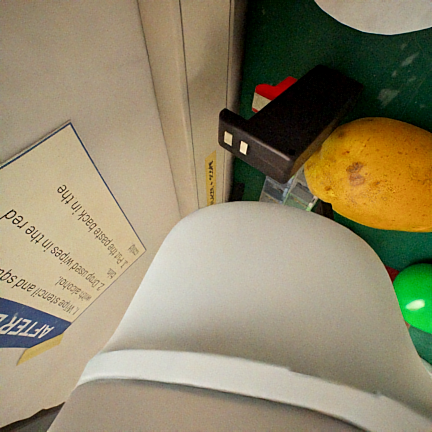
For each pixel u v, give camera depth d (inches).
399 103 7.33
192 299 2.05
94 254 10.02
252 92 10.53
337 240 2.61
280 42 8.41
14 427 12.57
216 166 11.41
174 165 10.44
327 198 7.89
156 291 2.30
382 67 7.03
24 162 6.00
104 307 12.99
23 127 5.64
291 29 7.90
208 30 6.71
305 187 11.64
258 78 9.92
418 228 6.65
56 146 6.45
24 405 12.14
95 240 9.62
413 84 6.86
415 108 7.16
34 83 5.36
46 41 5.18
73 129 6.58
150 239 12.92
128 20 6.16
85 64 5.95
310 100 6.97
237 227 2.61
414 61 6.59
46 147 6.25
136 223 11.22
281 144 6.01
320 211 3.97
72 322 11.27
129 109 7.72
